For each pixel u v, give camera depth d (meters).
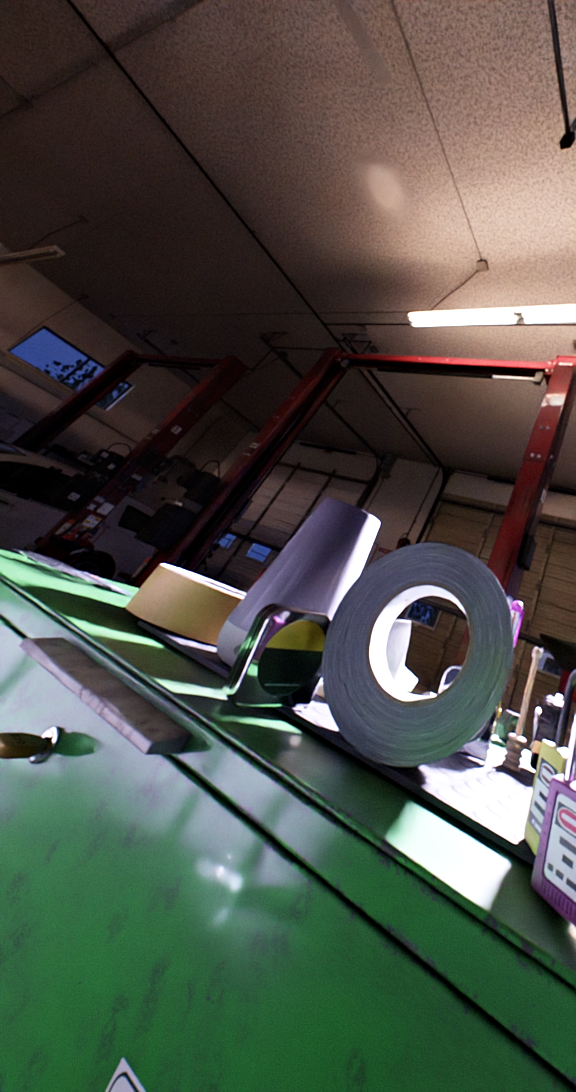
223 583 8.060
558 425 3.254
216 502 3.747
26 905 0.203
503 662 0.291
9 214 6.053
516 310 3.339
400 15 2.533
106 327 8.276
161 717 0.242
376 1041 0.147
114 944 0.184
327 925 0.170
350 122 3.193
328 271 4.715
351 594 0.313
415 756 0.259
